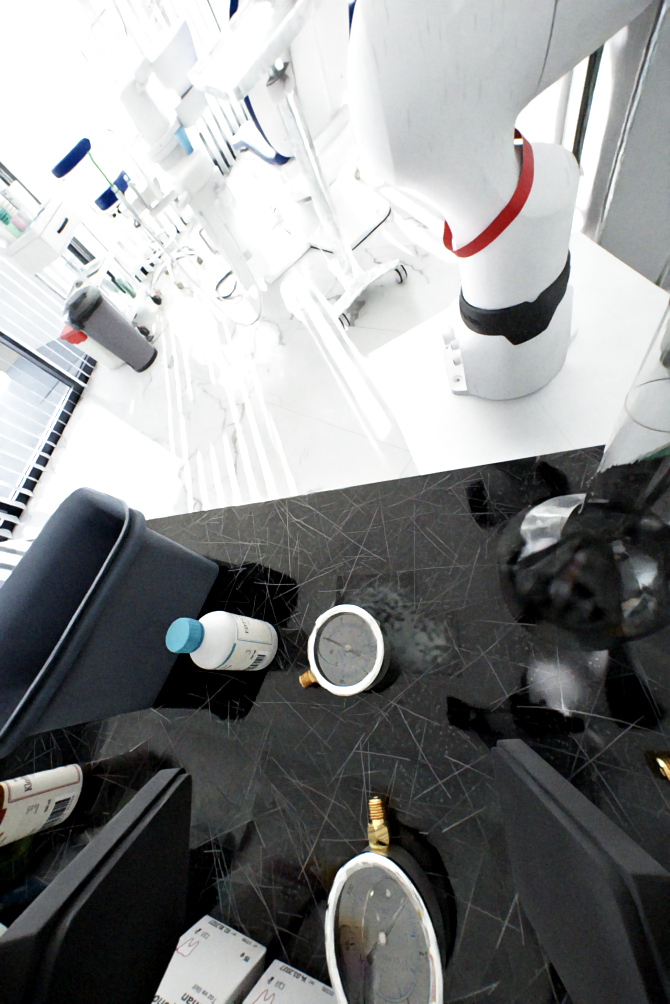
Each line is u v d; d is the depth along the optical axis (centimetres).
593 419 44.4
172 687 37.2
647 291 48.4
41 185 306.1
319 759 28.0
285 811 27.6
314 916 24.4
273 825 27.6
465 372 50.9
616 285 50.8
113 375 314.0
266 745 30.3
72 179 315.9
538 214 32.4
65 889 5.4
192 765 32.6
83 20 301.4
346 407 168.6
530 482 29.6
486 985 20.2
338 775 27.0
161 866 7.2
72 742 40.1
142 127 186.4
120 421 270.4
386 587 31.4
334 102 196.1
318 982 23.0
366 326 187.2
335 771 27.2
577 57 26.8
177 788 7.9
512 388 49.3
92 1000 5.6
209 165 188.0
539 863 6.8
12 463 336.9
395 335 174.3
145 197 175.9
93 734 39.3
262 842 27.5
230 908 26.8
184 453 213.9
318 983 22.9
